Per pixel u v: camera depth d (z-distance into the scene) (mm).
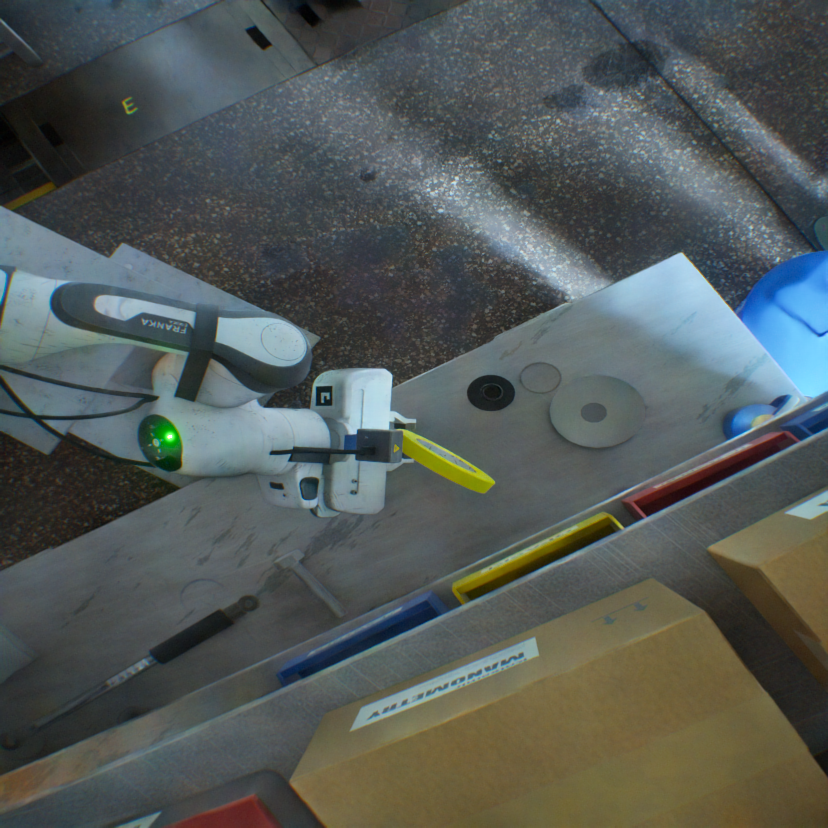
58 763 1169
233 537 1884
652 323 1913
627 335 1911
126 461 1371
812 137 2858
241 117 2862
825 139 2858
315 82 2869
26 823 872
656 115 2862
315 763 704
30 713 1858
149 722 1173
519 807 680
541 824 679
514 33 2880
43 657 1866
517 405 1901
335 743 743
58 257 1886
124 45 2885
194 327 1253
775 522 849
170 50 2878
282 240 2836
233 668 1865
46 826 872
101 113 2864
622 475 1892
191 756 878
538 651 781
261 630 1871
